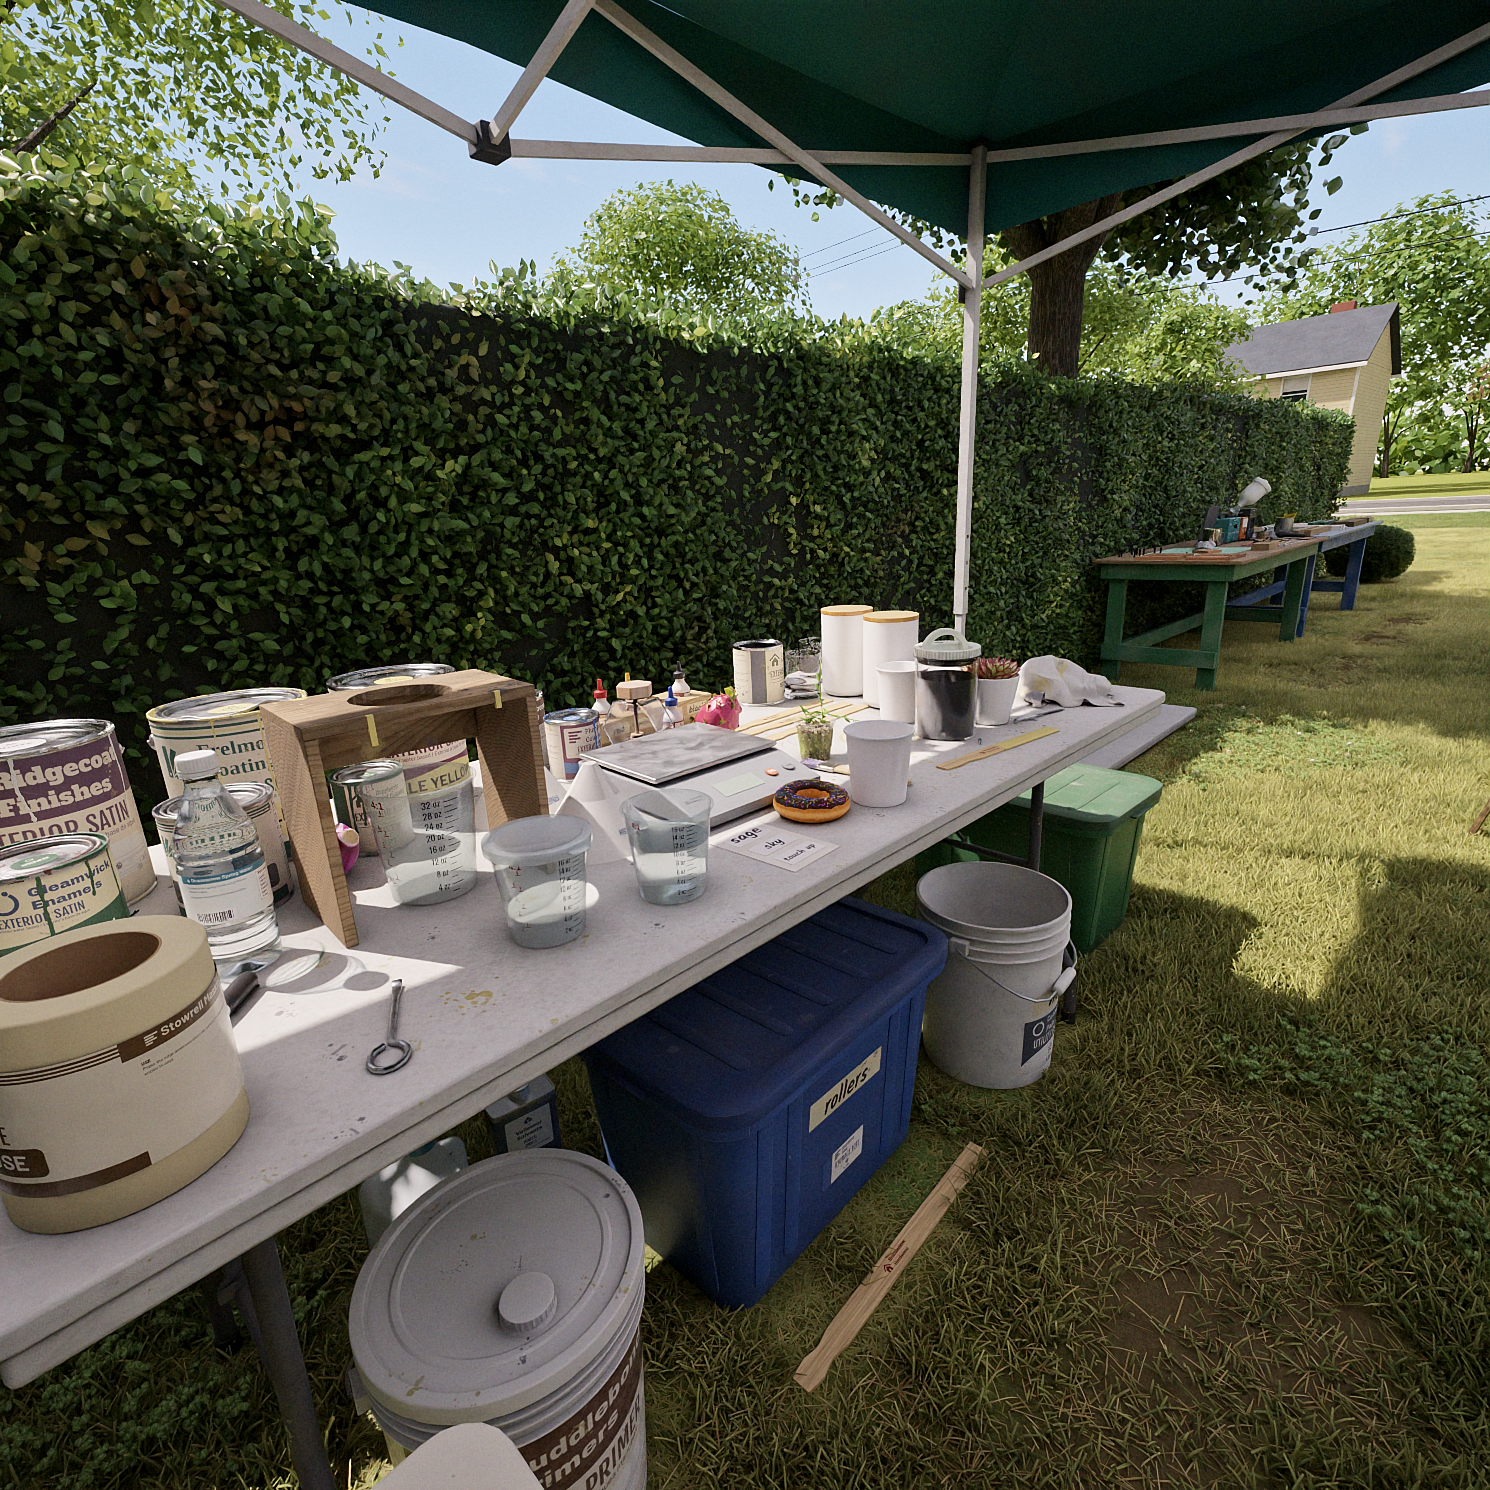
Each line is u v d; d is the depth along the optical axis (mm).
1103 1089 1594
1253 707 4132
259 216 1690
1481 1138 1482
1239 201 6034
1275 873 2382
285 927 858
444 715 972
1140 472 5086
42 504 1512
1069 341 5475
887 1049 1359
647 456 2465
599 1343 819
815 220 6696
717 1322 1187
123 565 1623
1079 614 4781
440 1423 766
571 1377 798
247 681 1773
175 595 1679
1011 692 1456
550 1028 671
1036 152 2145
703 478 2621
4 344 1462
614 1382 867
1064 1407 1076
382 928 845
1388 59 1706
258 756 976
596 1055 1177
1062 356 5493
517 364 2113
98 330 1517
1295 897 2236
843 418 3011
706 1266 1197
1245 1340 1152
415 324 1914
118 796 914
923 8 1737
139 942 561
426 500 1949
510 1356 804
